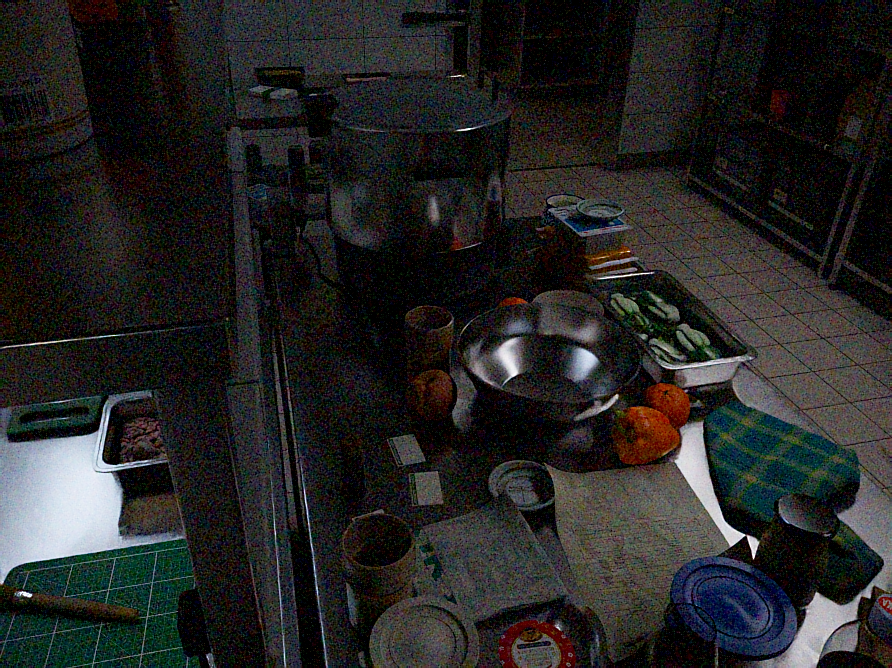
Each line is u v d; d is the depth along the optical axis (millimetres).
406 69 4142
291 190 2917
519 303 1320
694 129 4783
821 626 842
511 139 5324
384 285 1398
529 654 682
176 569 932
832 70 3418
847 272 3566
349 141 1266
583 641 807
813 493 993
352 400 1190
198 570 393
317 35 3939
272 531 662
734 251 3755
